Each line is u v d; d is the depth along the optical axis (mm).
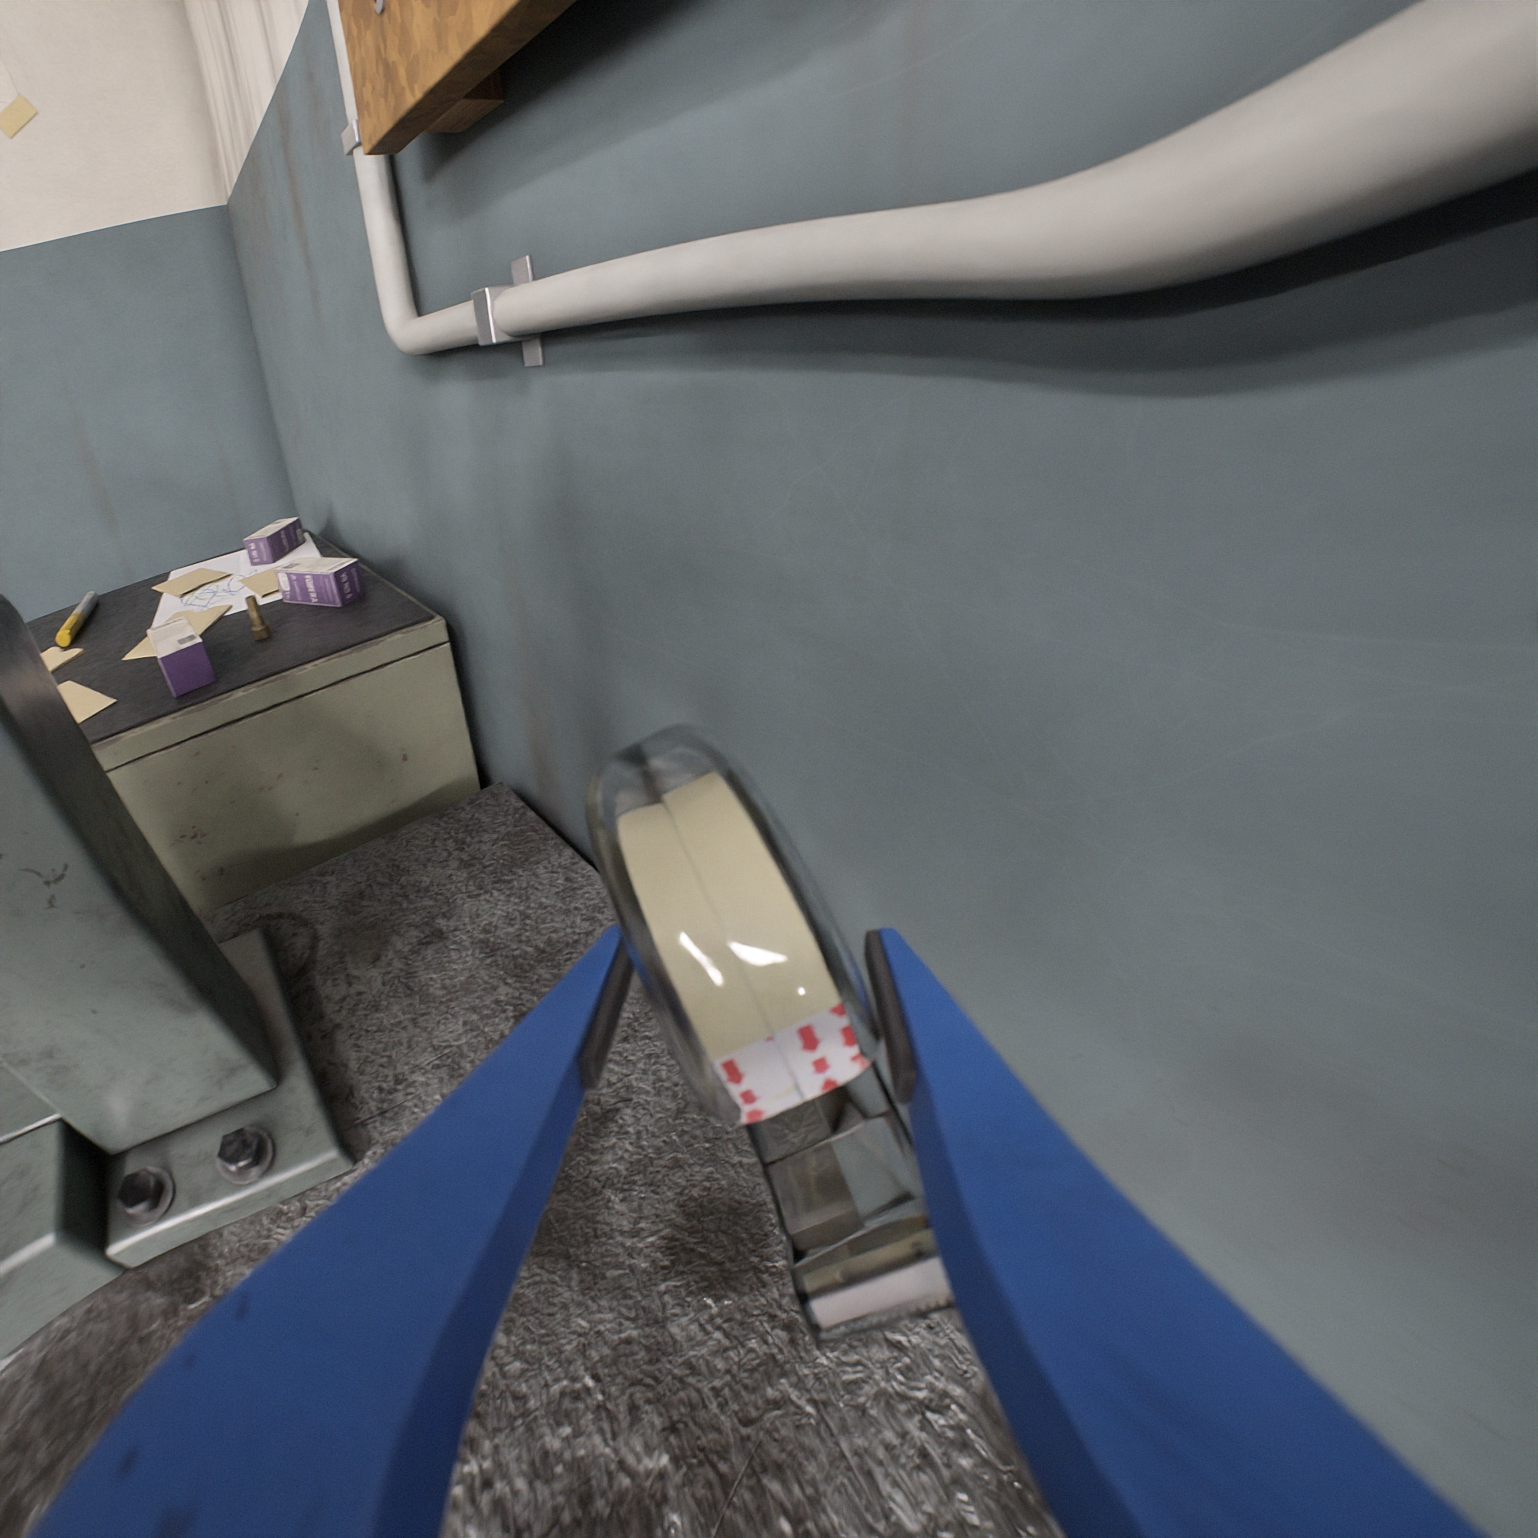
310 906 379
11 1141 199
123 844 210
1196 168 67
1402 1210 103
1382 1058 95
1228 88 75
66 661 487
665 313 178
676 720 272
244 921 373
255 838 432
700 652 243
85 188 586
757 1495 135
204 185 653
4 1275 162
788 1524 132
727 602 220
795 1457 138
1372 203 63
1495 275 68
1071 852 131
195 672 393
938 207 96
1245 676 90
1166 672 101
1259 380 78
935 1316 155
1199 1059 114
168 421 750
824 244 118
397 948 343
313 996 319
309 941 354
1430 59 59
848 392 149
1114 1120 134
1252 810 94
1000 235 86
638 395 219
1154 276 74
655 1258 188
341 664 420
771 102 126
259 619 453
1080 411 101
